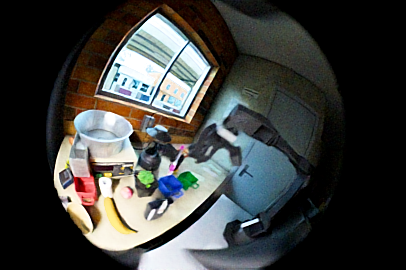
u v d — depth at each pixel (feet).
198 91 3.266
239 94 3.130
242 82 3.075
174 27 1.292
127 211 0.600
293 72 1.754
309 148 1.474
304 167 0.404
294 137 1.945
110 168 0.755
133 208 0.688
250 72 2.883
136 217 0.603
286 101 2.146
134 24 0.546
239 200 2.704
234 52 2.940
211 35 1.781
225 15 1.213
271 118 2.489
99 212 0.314
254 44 2.050
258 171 2.555
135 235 0.380
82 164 0.348
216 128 0.733
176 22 1.147
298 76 1.632
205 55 2.499
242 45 2.495
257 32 1.363
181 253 0.380
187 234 0.682
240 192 2.756
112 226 0.297
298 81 1.682
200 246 0.534
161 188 1.154
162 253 0.309
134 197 0.838
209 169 2.652
